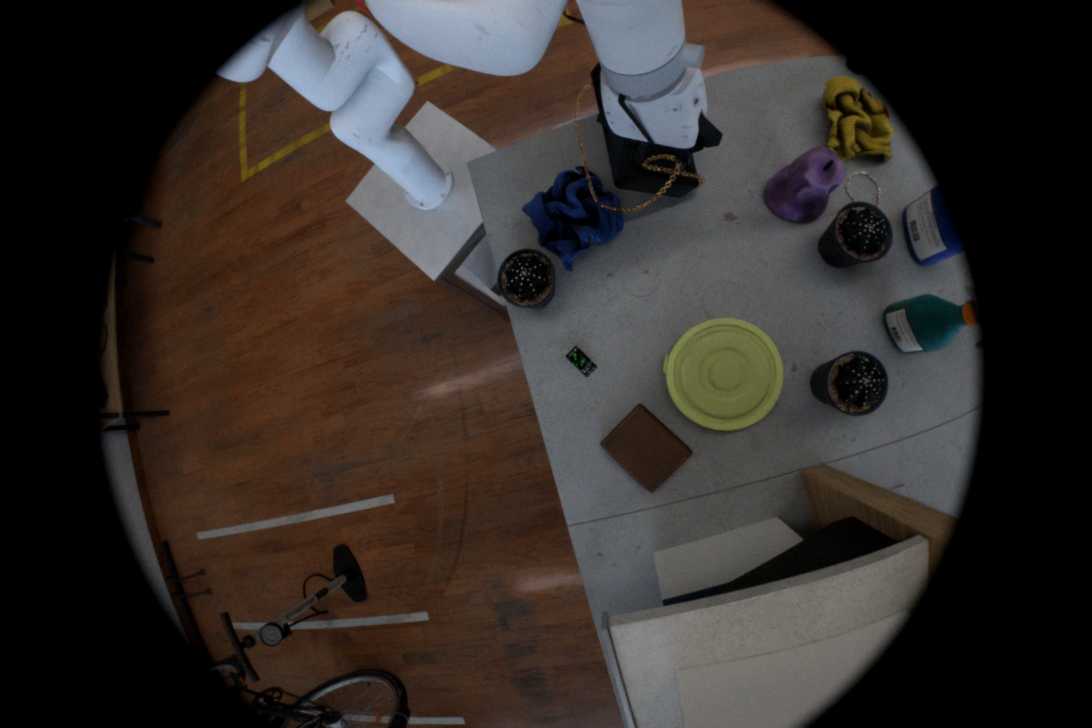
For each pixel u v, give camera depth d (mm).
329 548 1725
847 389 474
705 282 595
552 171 647
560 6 245
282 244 1815
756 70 580
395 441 1663
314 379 1754
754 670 287
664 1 221
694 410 566
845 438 548
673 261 605
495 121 1603
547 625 1515
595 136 634
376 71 583
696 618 317
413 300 1659
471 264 1342
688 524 593
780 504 566
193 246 1959
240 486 1843
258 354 1829
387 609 1660
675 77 298
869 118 507
